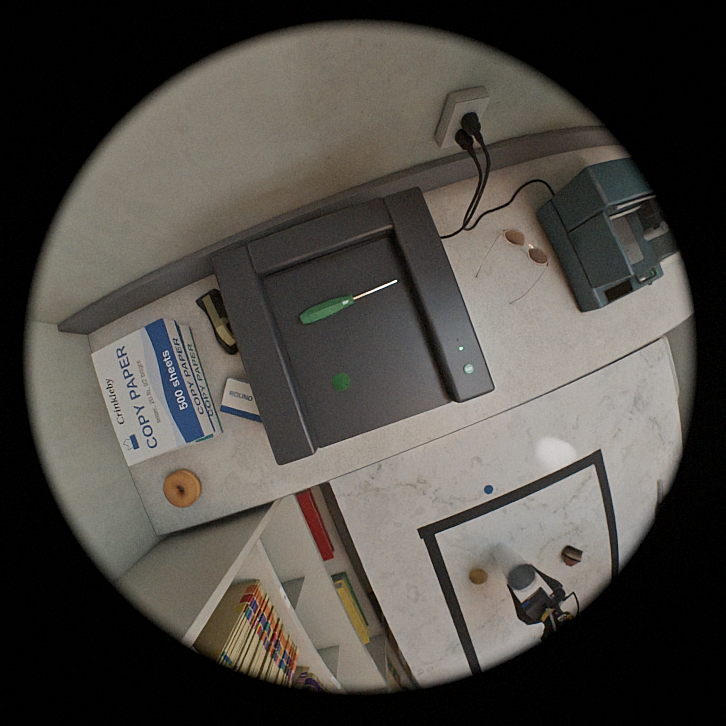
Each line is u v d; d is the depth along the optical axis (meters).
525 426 0.878
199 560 0.527
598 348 0.701
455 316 0.468
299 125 0.409
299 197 0.589
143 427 0.607
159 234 0.517
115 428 0.608
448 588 0.863
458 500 0.873
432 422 0.700
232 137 0.383
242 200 0.528
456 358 0.465
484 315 0.707
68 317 0.623
